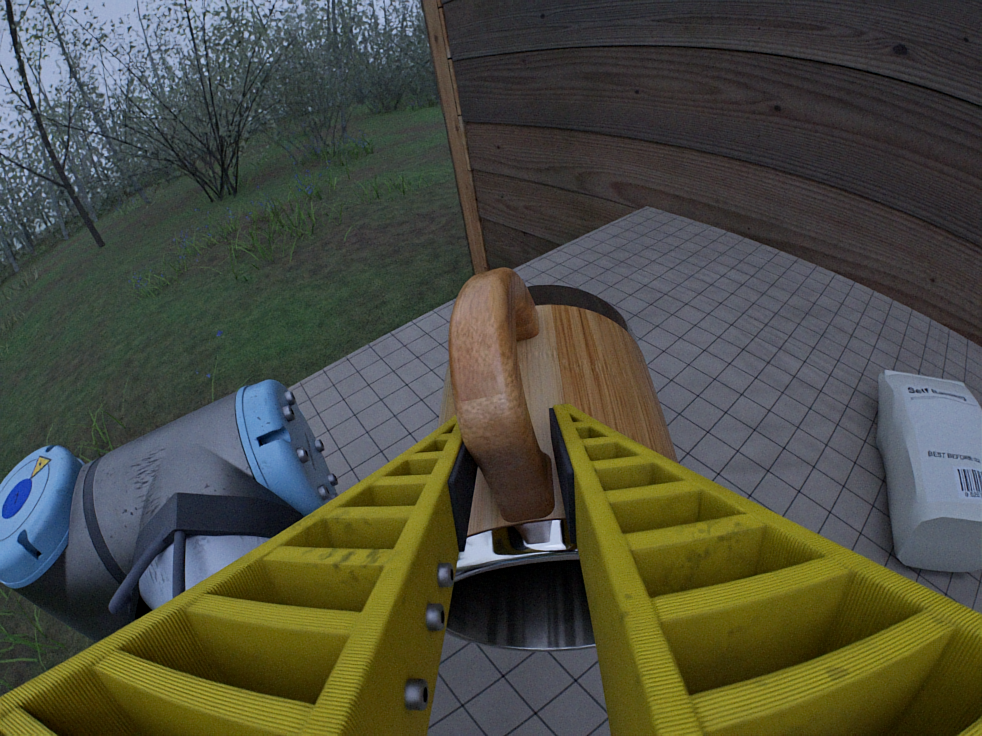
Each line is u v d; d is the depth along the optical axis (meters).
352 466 0.442
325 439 0.478
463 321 0.082
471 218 1.554
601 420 0.109
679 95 0.700
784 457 0.359
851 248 0.572
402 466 0.074
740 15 0.510
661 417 0.128
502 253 1.514
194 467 0.165
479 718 0.243
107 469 0.167
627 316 0.569
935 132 0.357
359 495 0.062
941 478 0.216
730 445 0.385
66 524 0.147
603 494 0.053
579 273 0.674
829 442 0.357
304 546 0.050
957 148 0.337
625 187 0.938
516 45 0.941
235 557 0.142
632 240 0.740
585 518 0.052
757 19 0.491
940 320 0.470
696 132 0.716
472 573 0.089
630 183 0.921
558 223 1.197
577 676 0.257
